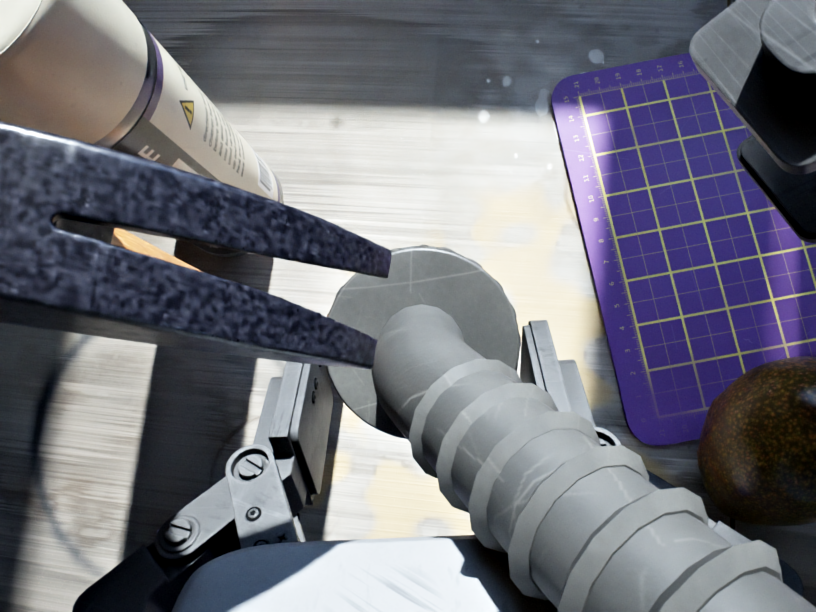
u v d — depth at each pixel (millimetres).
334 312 177
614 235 318
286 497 133
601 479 83
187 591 108
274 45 362
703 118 324
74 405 335
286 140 350
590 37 342
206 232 73
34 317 68
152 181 69
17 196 62
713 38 98
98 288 66
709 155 320
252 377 328
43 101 164
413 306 174
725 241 312
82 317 66
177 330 71
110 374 336
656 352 306
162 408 330
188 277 72
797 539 287
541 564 82
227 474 136
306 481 155
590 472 85
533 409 102
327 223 87
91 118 181
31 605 318
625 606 69
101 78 174
